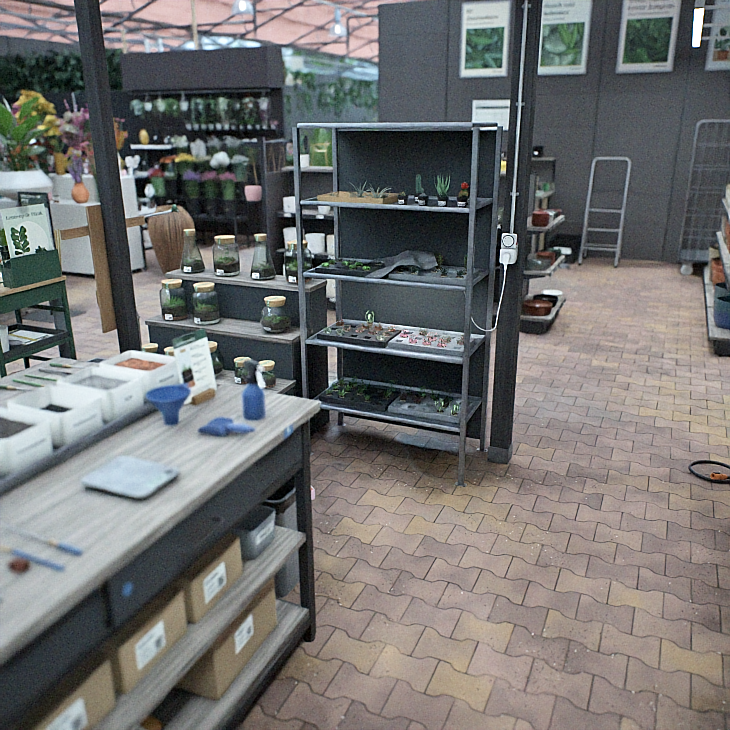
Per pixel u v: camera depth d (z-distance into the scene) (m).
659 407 4.483
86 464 1.821
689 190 7.918
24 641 1.239
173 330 4.038
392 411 3.678
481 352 3.747
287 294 3.903
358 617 2.609
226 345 3.913
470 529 3.163
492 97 9.221
